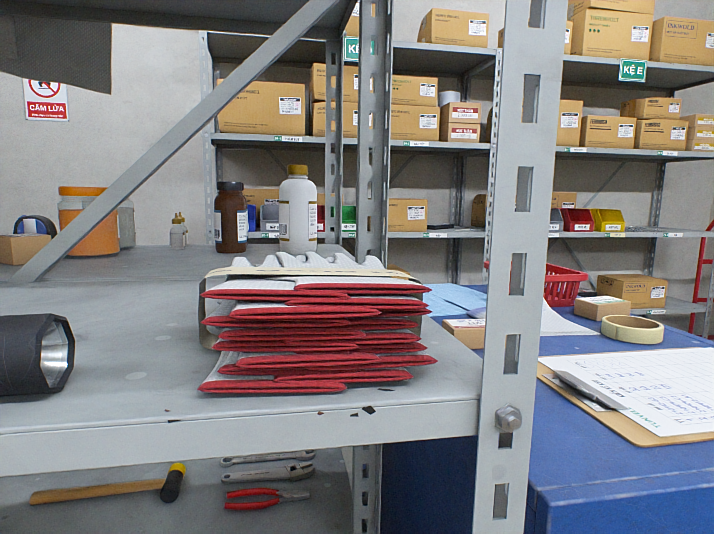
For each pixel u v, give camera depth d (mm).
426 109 2271
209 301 513
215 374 290
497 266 268
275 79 2582
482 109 2833
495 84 2286
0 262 747
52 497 894
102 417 249
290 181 890
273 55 616
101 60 970
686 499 365
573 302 960
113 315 450
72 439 243
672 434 436
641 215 3166
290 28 614
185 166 2569
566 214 2555
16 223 925
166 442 253
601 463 394
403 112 2250
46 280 632
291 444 267
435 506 590
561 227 2519
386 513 854
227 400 272
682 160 2936
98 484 960
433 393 286
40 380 258
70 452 244
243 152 2614
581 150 2437
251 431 261
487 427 285
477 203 2803
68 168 2462
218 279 641
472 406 286
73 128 2435
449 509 542
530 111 284
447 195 2882
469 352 361
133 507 892
